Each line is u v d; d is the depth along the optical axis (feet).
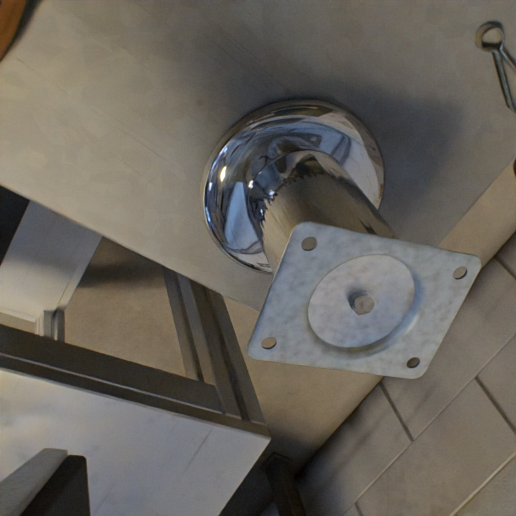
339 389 5.825
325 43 1.251
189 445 1.871
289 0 1.199
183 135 1.277
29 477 0.220
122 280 4.835
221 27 1.196
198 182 1.331
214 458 1.916
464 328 5.400
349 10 1.231
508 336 5.047
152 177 1.304
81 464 0.232
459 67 1.334
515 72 1.343
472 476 4.796
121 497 1.910
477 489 4.729
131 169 1.287
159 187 1.318
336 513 5.642
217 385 2.013
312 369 5.645
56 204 1.288
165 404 1.815
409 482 5.196
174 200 1.338
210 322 2.284
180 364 5.315
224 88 1.251
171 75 1.218
